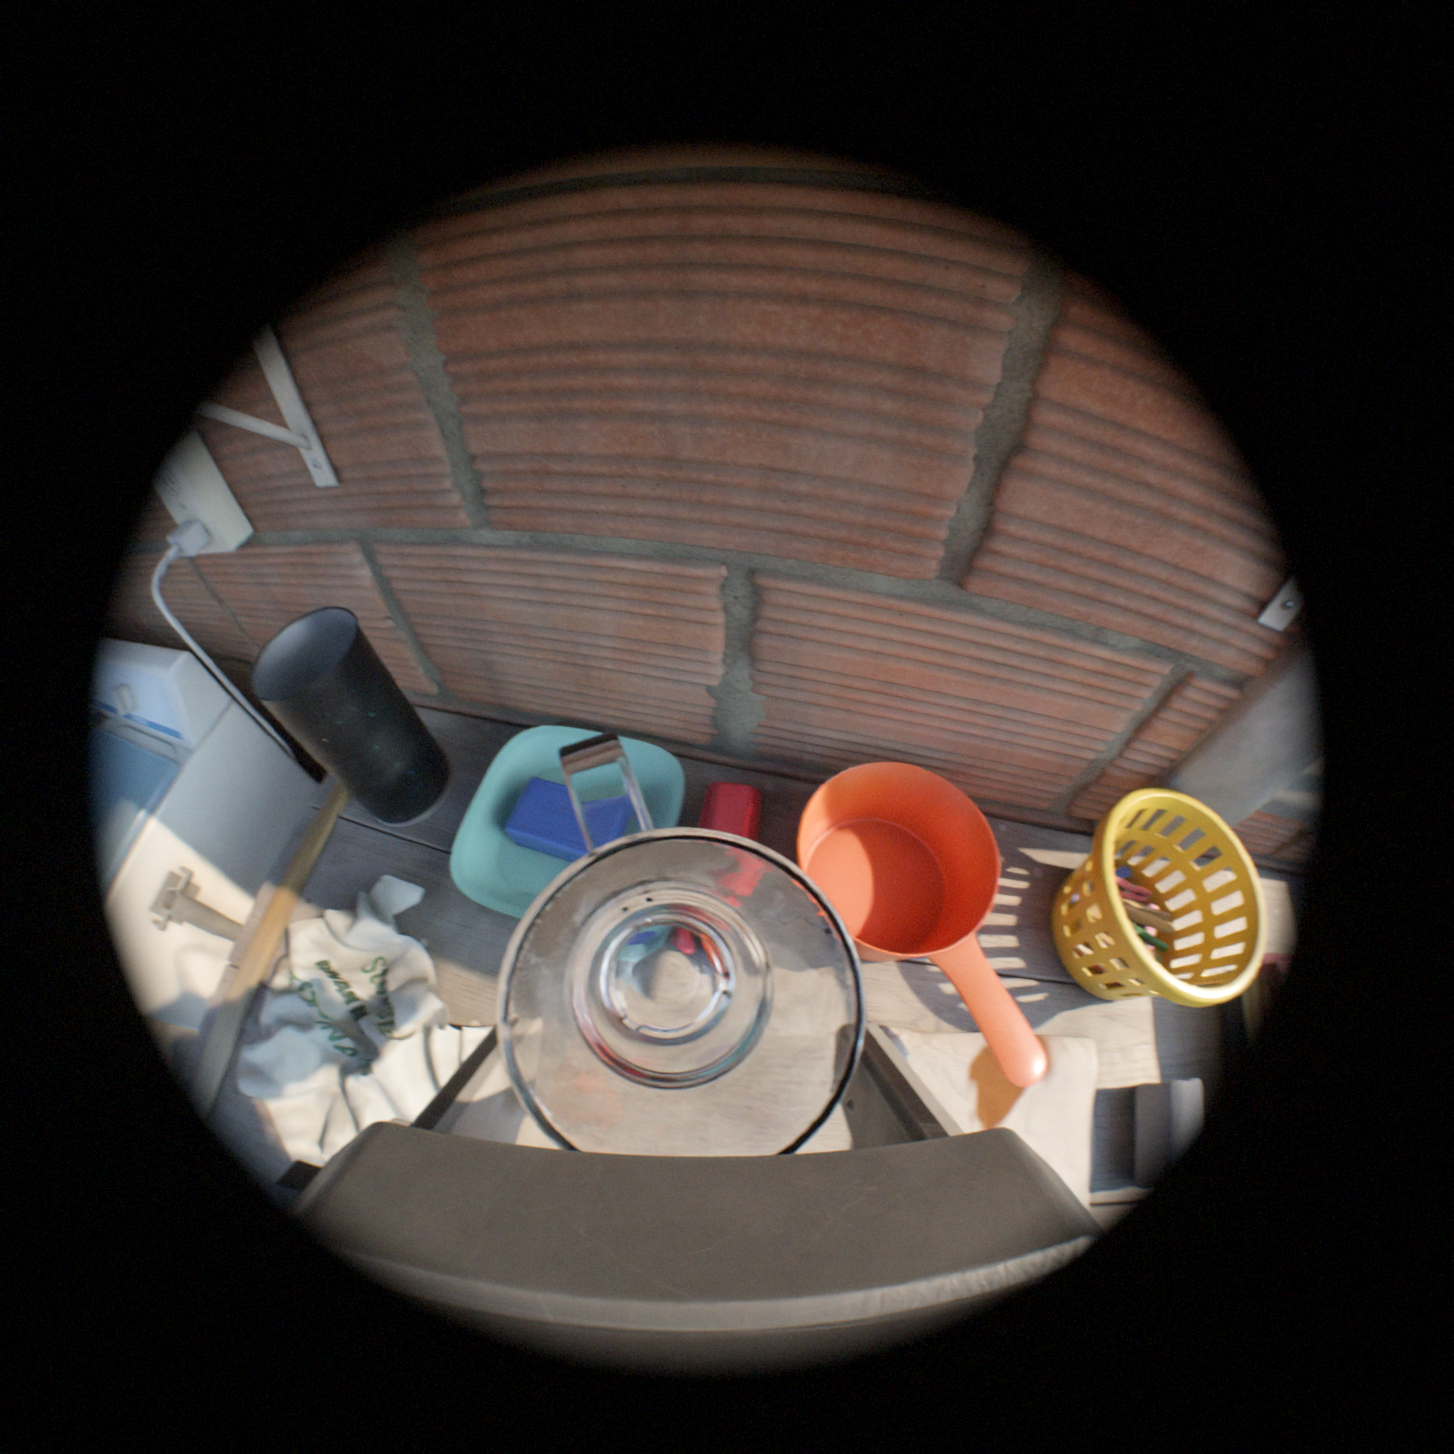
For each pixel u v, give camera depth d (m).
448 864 0.456
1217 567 0.219
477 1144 0.056
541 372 0.243
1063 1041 0.346
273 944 0.399
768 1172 0.055
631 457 0.280
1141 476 0.201
